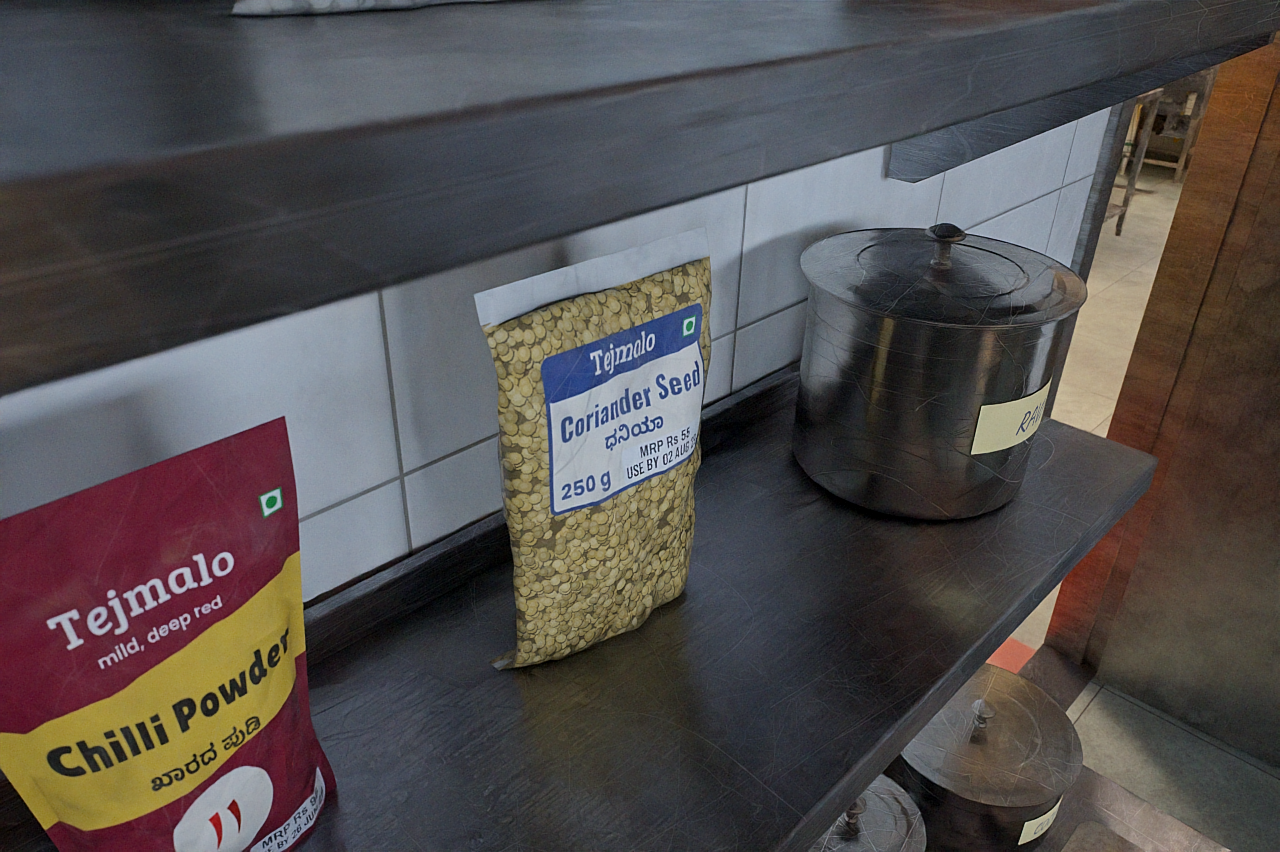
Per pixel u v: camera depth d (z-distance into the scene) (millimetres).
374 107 166
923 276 625
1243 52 595
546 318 430
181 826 357
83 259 132
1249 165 1900
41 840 422
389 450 526
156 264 139
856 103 256
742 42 247
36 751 322
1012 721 1081
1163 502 2206
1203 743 2320
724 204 663
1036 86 333
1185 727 2363
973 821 1015
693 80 207
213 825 366
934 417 606
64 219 128
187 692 345
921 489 633
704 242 503
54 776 327
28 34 231
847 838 931
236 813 372
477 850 421
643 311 471
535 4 316
